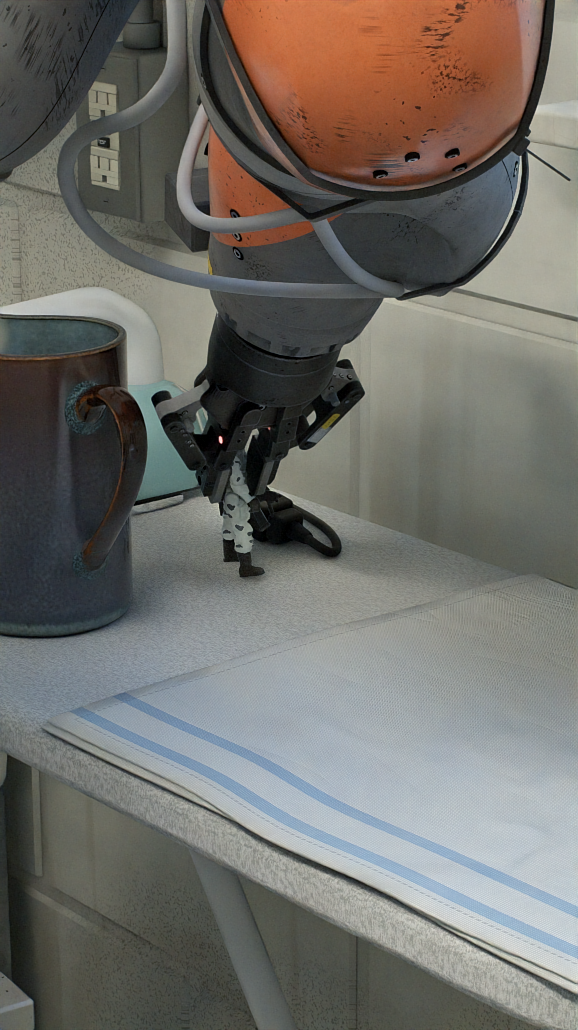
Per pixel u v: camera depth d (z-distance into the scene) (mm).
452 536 1722
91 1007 2199
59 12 965
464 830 1233
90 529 1481
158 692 1402
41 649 1478
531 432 1644
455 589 1573
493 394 1663
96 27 989
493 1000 1128
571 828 1237
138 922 2115
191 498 1750
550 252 1598
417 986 1851
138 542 1661
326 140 932
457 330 1677
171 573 1603
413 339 1711
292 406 1510
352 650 1461
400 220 1309
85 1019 2211
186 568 1612
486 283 1647
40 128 992
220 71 1086
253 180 1309
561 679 1422
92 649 1478
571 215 1578
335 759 1316
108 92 1828
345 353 1767
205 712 1374
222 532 1614
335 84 912
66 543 1476
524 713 1375
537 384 1631
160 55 1814
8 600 1486
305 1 903
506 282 1633
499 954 1120
